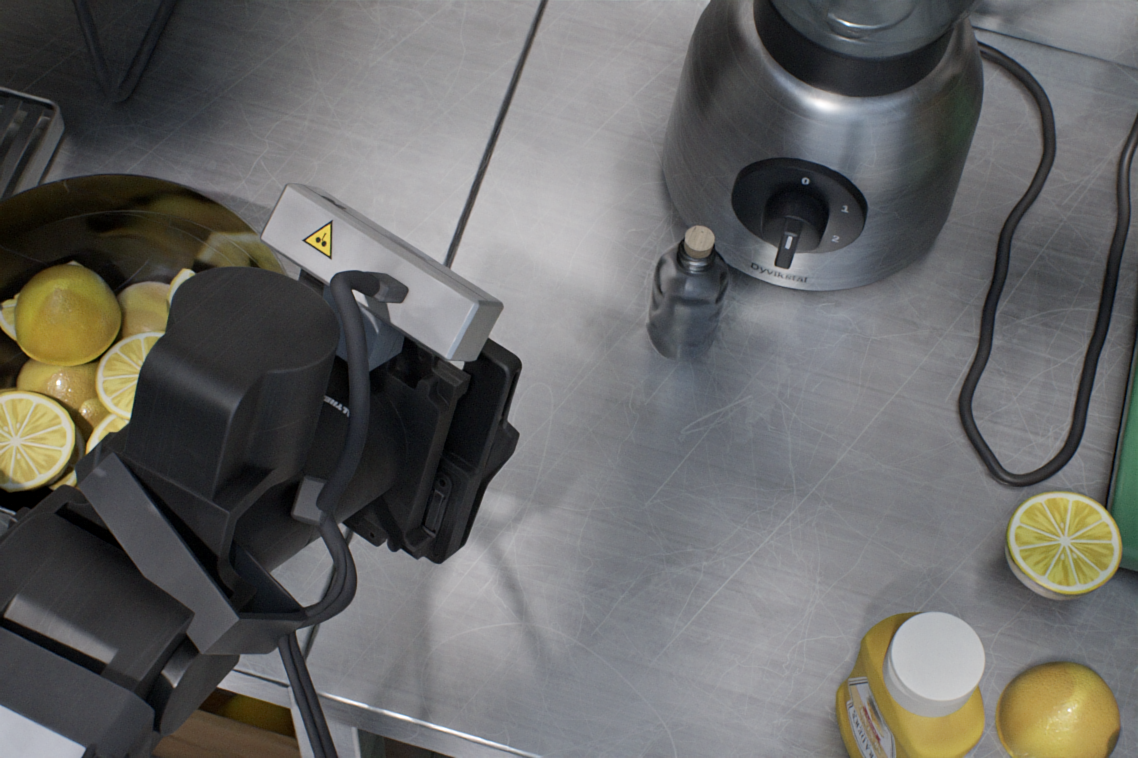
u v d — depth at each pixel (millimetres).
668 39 1202
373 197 1141
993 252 1145
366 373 679
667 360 1102
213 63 1178
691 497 1065
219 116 1161
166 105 1163
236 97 1168
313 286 776
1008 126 1186
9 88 1136
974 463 1083
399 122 1165
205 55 1180
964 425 1088
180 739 1573
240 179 1142
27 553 647
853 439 1086
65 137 1149
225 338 655
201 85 1170
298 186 734
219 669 678
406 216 1136
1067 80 1204
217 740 1532
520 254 1129
